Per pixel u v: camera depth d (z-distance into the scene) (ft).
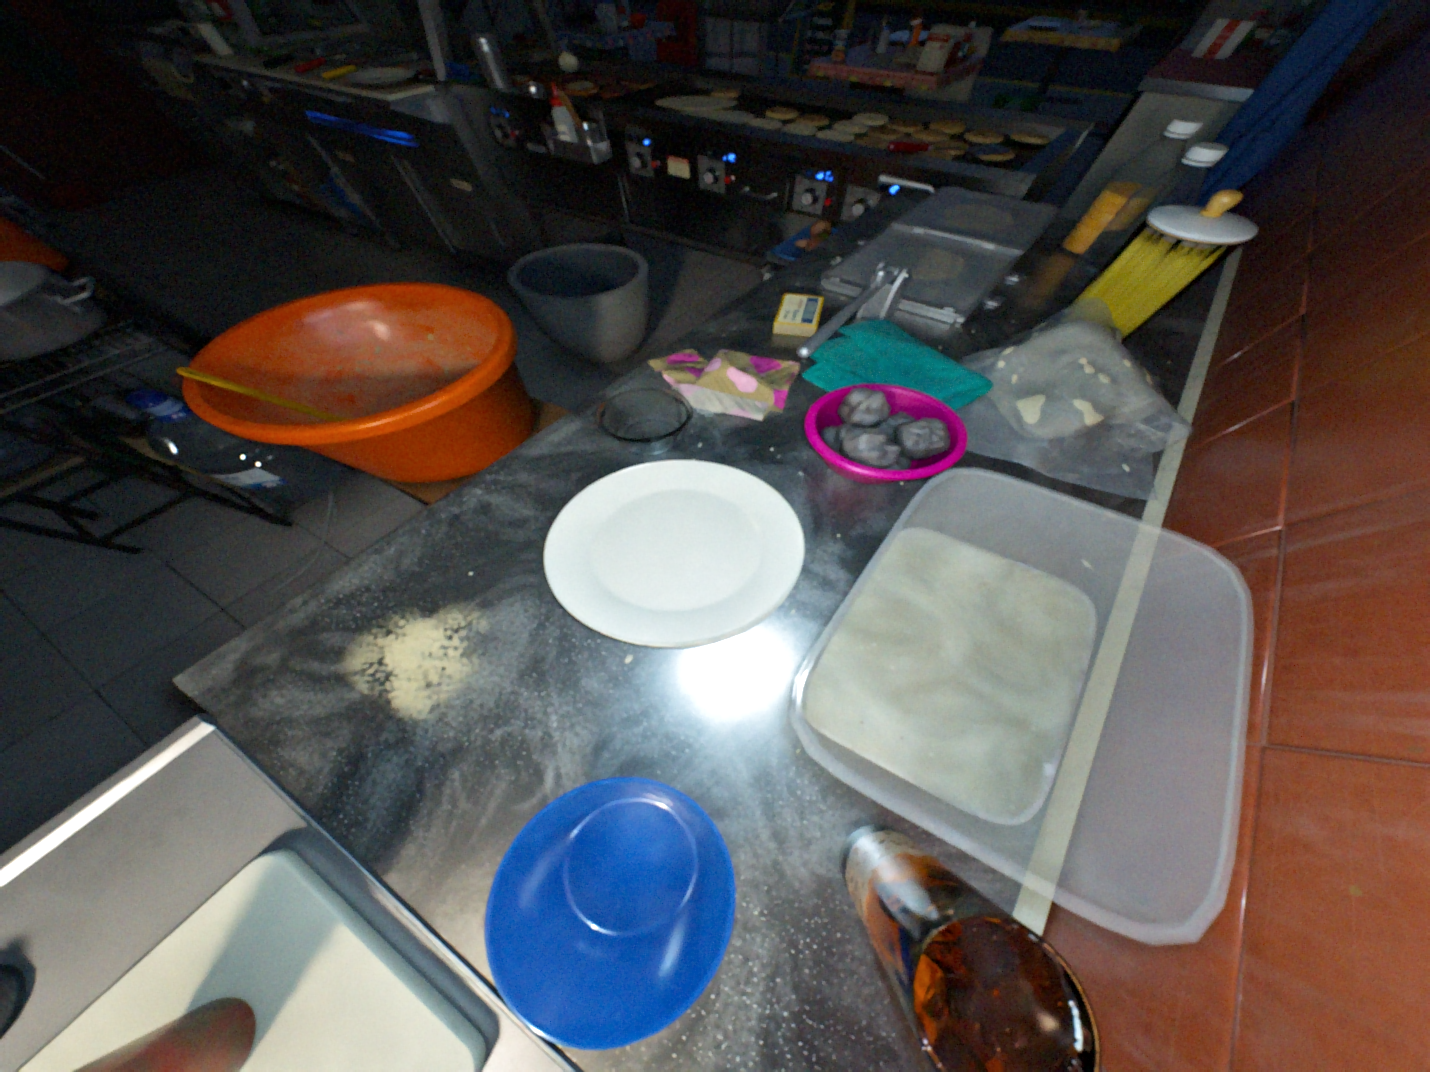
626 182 4.820
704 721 1.152
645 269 5.189
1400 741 0.641
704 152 4.006
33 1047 0.827
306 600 1.338
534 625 1.301
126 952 0.901
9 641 3.991
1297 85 3.173
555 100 3.964
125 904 0.944
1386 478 0.921
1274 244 2.242
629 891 0.941
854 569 1.410
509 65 4.987
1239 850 0.715
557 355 6.439
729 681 1.210
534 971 0.793
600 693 1.192
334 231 8.739
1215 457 1.470
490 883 0.964
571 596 1.196
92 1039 0.809
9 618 4.117
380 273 7.794
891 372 1.846
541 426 3.813
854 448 1.406
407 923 0.927
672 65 4.998
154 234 8.650
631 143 4.271
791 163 3.725
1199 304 2.310
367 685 1.203
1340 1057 0.507
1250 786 0.761
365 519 4.766
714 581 1.263
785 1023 0.846
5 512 4.812
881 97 4.265
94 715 3.637
